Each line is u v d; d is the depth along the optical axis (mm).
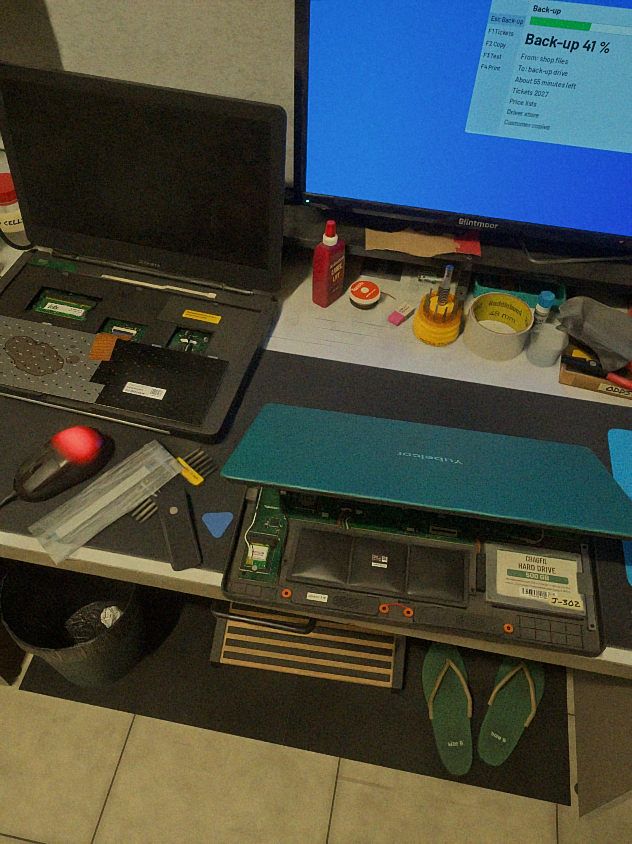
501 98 770
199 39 882
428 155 838
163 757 1287
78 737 1304
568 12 694
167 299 943
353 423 778
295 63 781
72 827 1213
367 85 787
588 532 577
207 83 924
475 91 770
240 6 842
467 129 804
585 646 674
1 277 982
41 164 902
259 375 884
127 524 745
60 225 960
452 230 976
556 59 729
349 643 1371
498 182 848
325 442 707
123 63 925
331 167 874
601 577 723
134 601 1202
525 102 769
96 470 779
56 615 1394
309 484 599
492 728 1320
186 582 712
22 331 883
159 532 740
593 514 605
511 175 838
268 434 711
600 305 933
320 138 847
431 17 720
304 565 707
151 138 840
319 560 709
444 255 940
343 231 966
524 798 1263
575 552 731
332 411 814
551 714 1353
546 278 929
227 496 771
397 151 841
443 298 897
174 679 1372
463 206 882
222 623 1390
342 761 1292
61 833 1207
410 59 756
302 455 664
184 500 746
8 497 750
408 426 790
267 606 721
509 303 934
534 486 654
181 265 953
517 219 882
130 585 1363
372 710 1347
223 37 874
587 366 874
